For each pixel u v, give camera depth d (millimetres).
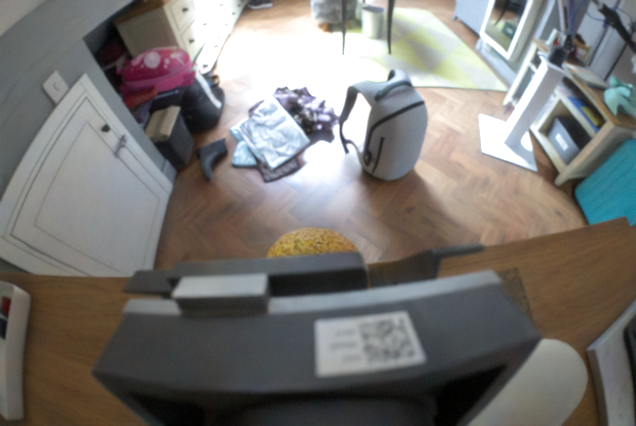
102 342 204
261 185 1218
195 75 1230
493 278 56
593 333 181
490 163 1243
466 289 53
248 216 1132
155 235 1056
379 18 1835
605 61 1516
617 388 127
